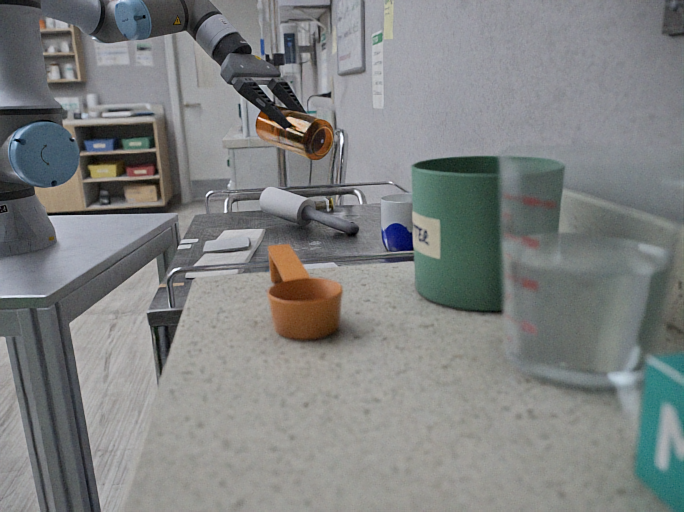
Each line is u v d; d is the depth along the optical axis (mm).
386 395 378
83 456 781
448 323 489
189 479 303
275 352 446
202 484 299
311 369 417
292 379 404
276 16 1731
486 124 871
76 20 925
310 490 291
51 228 937
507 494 283
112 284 870
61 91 5752
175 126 5962
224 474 306
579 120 619
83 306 785
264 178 2559
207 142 6136
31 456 1282
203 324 506
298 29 4211
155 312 701
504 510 273
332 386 392
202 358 441
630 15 524
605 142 575
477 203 481
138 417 2094
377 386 390
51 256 867
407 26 1273
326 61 2714
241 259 888
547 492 284
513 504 277
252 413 363
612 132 563
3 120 770
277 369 419
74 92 5770
